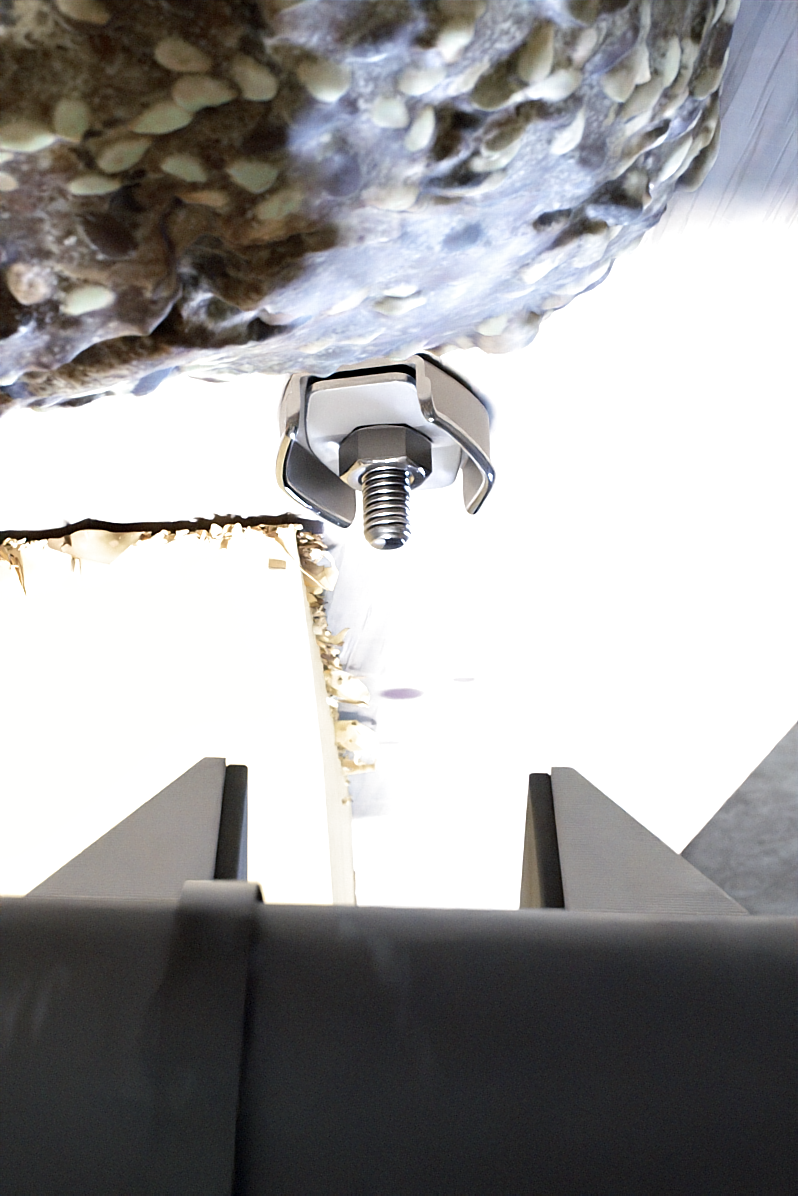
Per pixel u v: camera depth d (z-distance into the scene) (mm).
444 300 194
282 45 151
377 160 163
